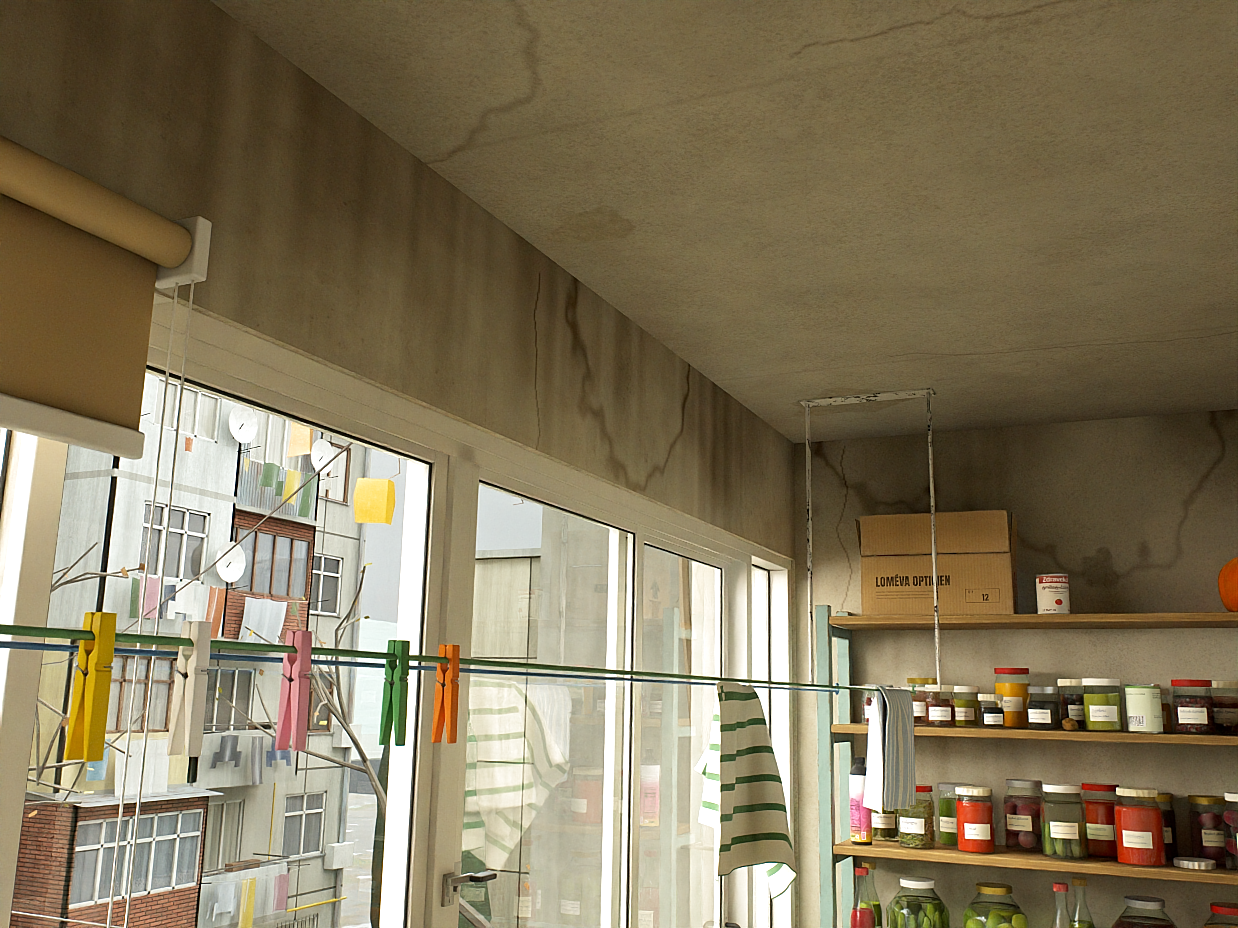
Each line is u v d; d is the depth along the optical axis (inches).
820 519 125.09
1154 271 75.54
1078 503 114.02
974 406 110.65
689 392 98.16
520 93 54.88
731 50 50.87
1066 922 107.23
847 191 64.67
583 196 66.03
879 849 105.98
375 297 57.34
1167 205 65.60
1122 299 80.83
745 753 77.85
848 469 124.84
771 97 54.76
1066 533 113.95
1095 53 50.51
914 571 110.55
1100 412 111.90
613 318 84.35
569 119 57.25
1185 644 107.52
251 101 49.92
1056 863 99.44
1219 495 108.75
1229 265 74.25
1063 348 92.17
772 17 48.35
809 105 55.42
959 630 116.53
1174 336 88.62
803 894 118.03
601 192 65.46
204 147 47.12
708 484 101.04
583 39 50.26
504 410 68.55
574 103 55.70
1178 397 105.93
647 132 58.40
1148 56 50.65
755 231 70.45
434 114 57.04
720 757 72.93
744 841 76.28
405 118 57.50
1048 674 112.12
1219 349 91.58
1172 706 106.97
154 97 44.81
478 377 66.03
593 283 79.89
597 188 64.95
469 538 64.91
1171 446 111.39
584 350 79.40
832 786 109.33
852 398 108.08
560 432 75.17
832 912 106.61
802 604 124.08
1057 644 112.30
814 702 121.44
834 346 92.90
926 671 117.13
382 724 30.64
